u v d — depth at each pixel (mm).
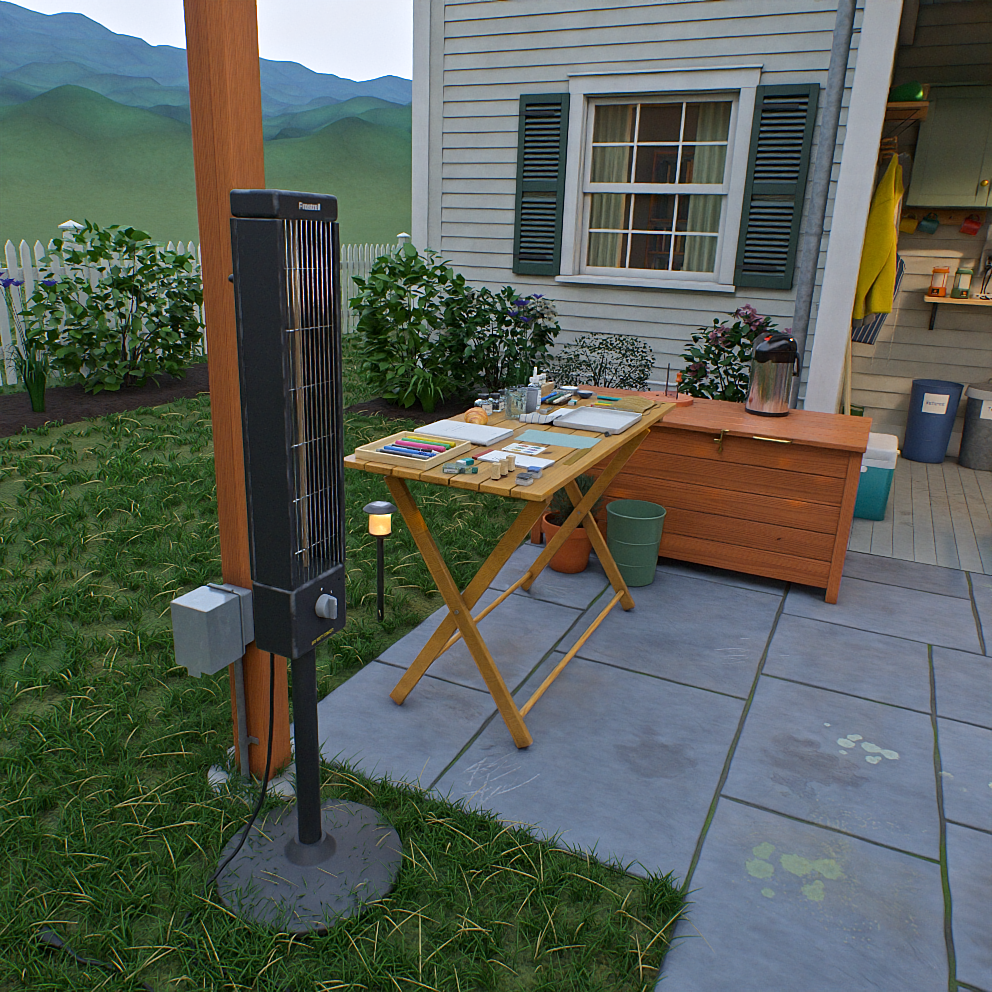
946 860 1698
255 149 1495
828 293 3194
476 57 5678
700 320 5478
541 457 1939
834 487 2787
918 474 4604
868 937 1494
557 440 2105
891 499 4124
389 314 5410
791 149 4954
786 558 2920
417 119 5961
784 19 4829
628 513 3079
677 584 3003
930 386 4722
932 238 4786
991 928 1525
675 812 1804
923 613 2842
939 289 4682
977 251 4708
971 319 4809
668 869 1639
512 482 1734
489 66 5649
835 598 2877
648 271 5635
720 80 5036
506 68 5609
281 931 1437
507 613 2721
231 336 1548
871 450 3716
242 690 1765
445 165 5982
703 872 1634
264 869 1554
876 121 2980
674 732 2097
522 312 5257
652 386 5719
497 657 2435
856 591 3001
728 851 1693
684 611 2785
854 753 2038
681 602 2854
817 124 4888
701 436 2939
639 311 5642
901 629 2715
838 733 2119
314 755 1520
